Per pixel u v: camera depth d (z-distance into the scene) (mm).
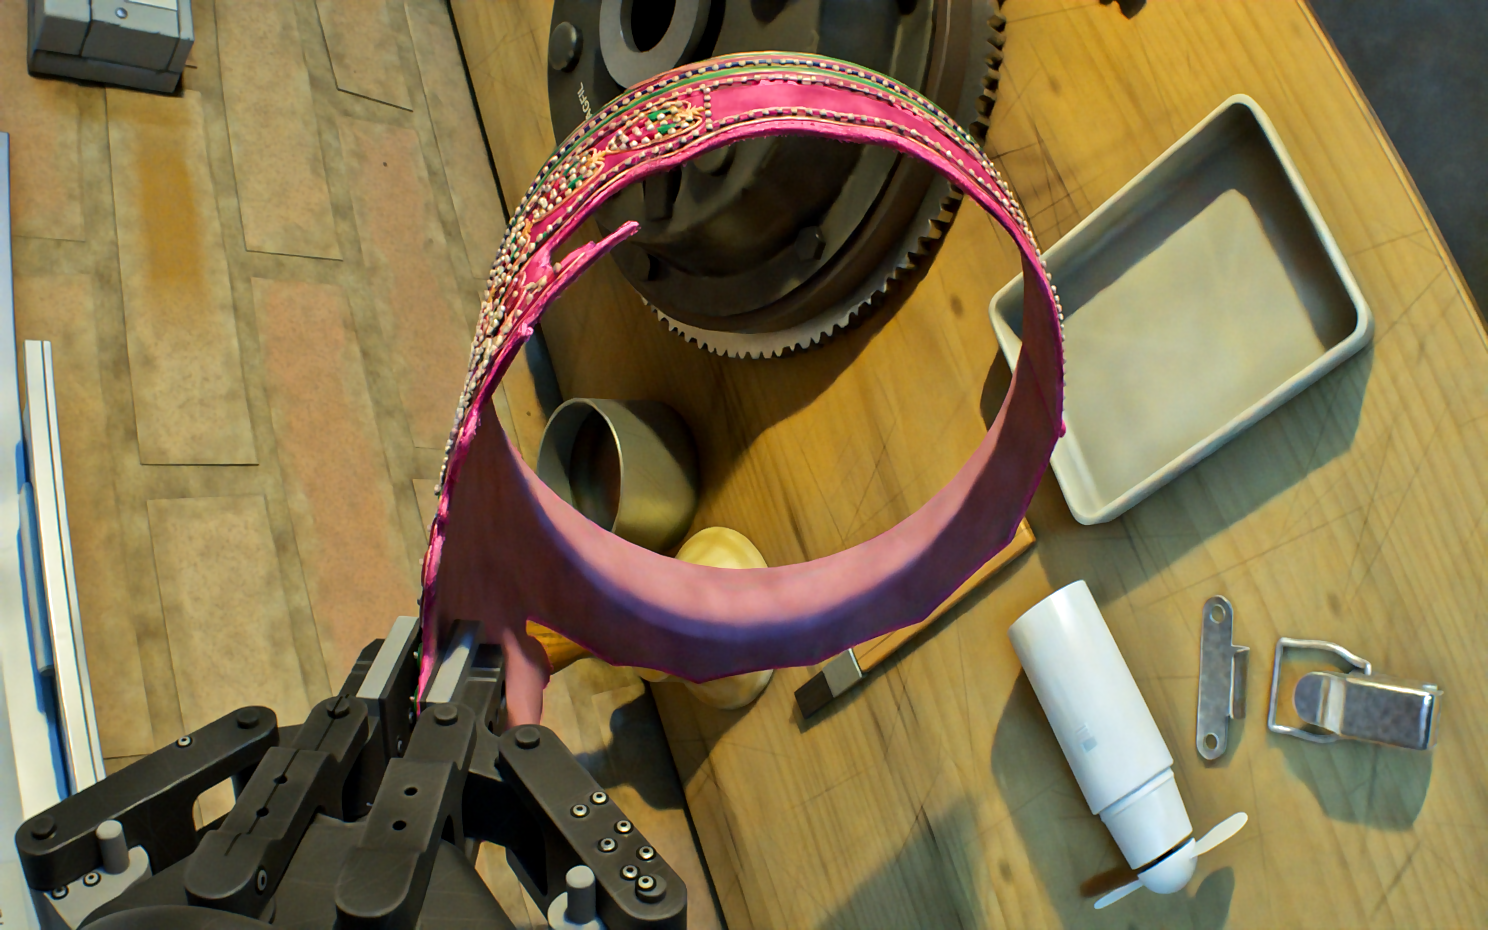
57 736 369
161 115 538
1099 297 418
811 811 523
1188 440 394
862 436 502
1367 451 351
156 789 184
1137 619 411
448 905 168
